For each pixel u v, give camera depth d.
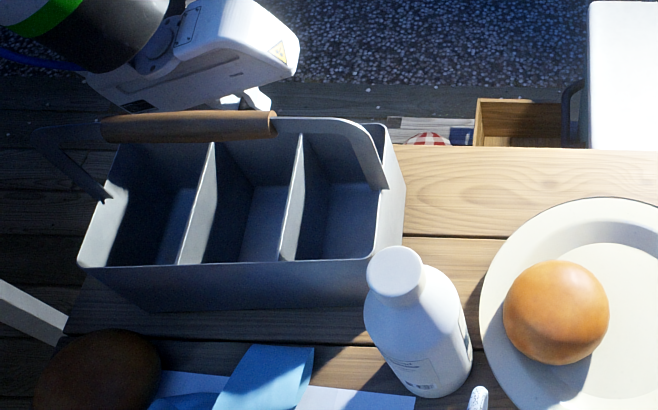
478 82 1.919
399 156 0.722
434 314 0.447
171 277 0.551
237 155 0.646
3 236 1.658
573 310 0.564
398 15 2.076
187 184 0.690
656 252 0.645
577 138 1.362
